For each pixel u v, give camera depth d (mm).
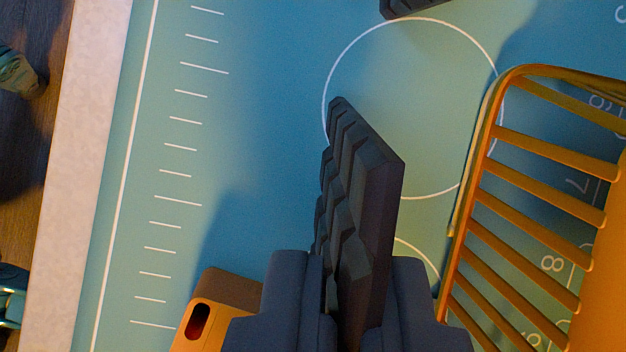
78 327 206
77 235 202
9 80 727
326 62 199
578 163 151
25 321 205
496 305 220
